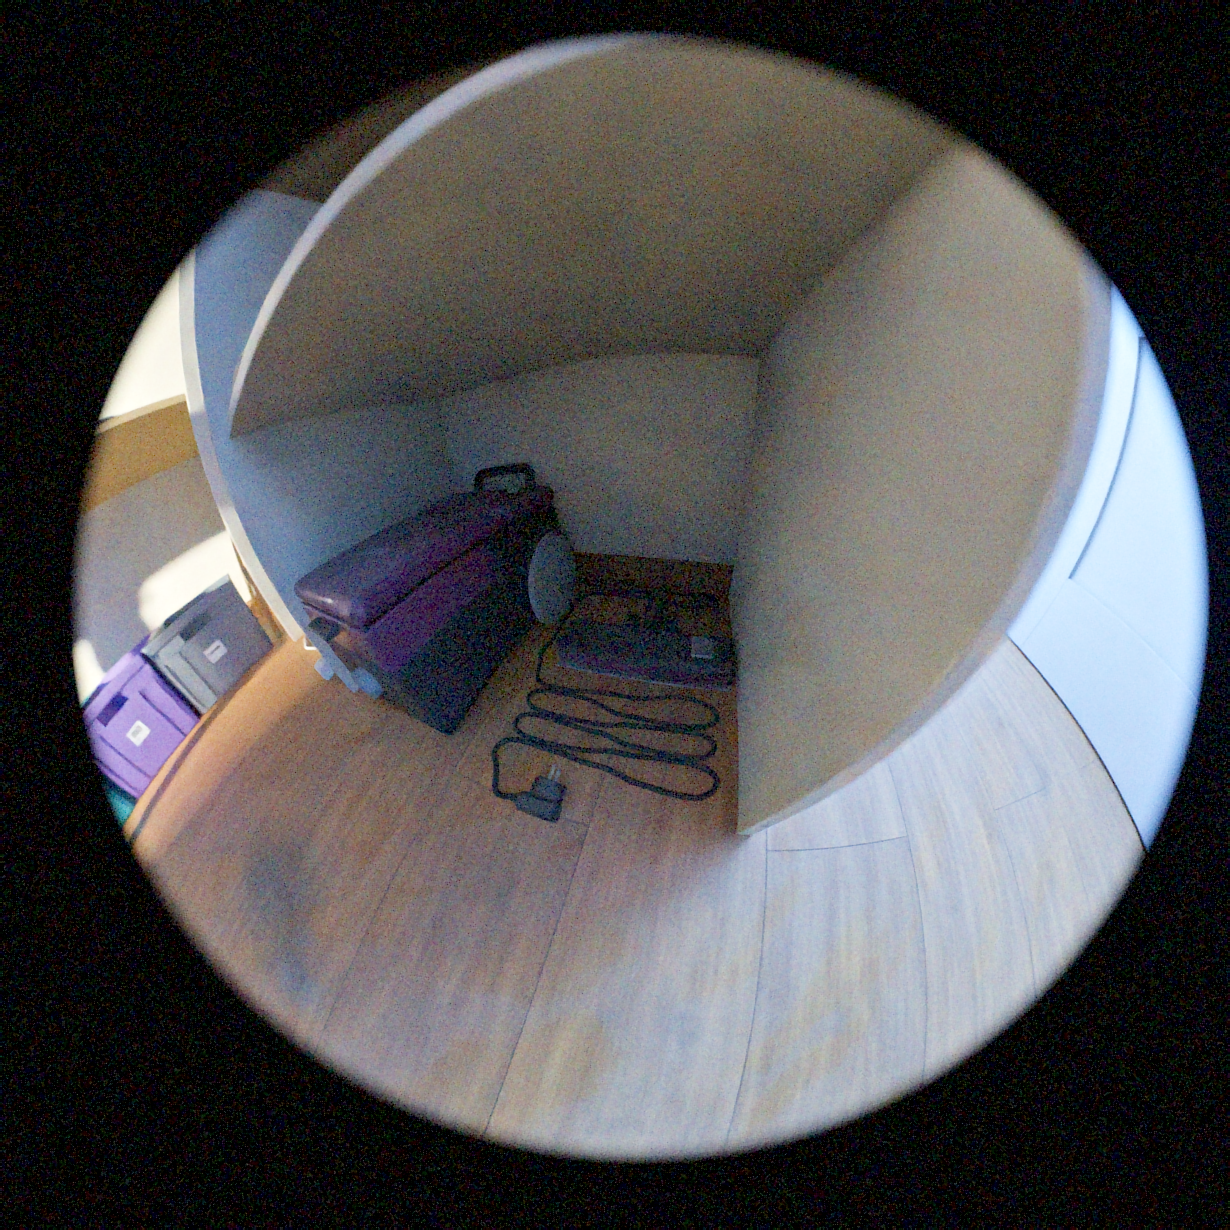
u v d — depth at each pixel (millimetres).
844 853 166
